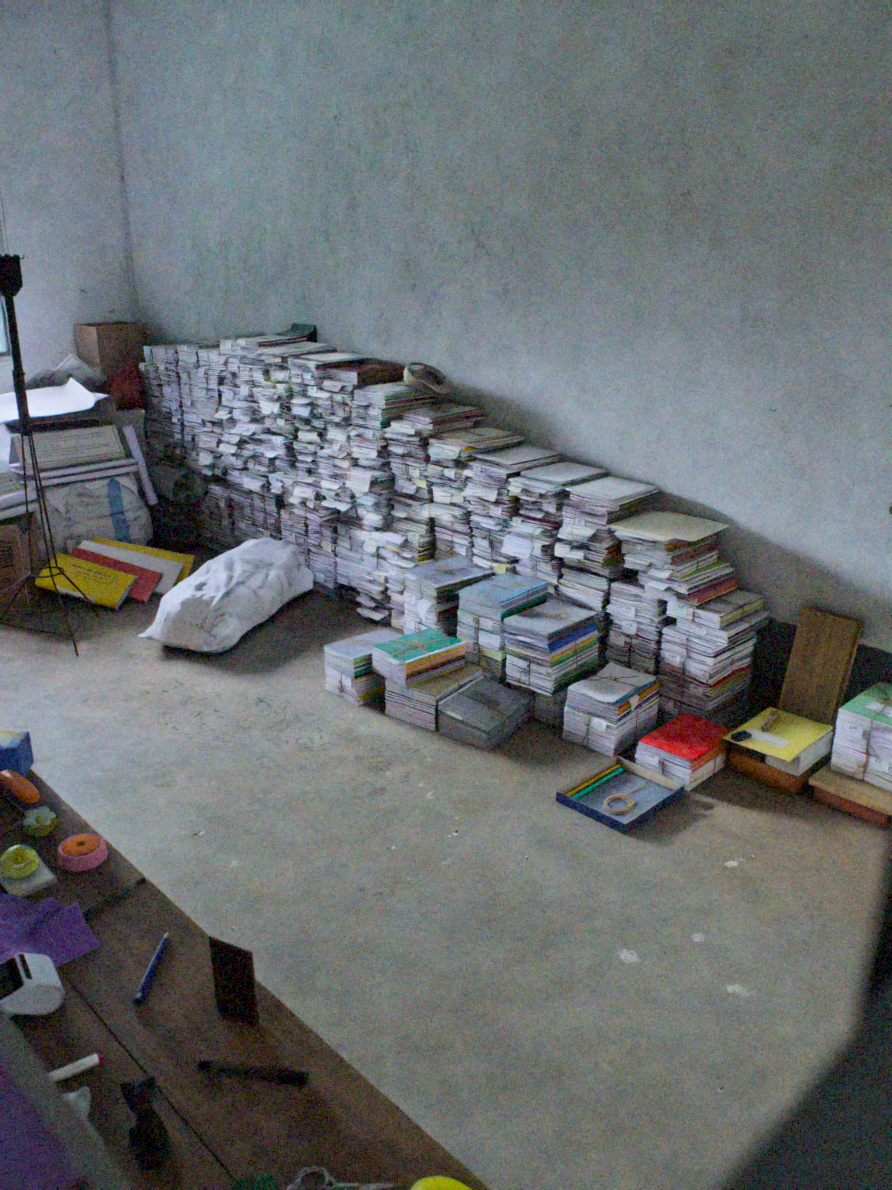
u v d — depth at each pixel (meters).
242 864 2.871
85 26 5.892
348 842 2.978
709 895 2.713
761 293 3.312
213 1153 1.079
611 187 3.645
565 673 3.663
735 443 3.527
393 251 4.601
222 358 5.273
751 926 2.584
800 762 3.157
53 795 1.809
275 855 2.914
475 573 4.050
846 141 2.978
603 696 3.460
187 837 3.005
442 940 2.548
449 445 4.126
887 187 2.923
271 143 5.084
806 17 2.967
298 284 5.201
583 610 3.754
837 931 2.556
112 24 5.972
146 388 6.083
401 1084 2.098
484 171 4.077
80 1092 1.026
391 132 4.421
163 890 2.752
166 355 5.797
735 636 3.420
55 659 4.325
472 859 2.890
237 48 5.104
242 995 1.258
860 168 2.968
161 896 1.524
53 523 5.286
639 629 3.668
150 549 5.375
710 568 3.579
